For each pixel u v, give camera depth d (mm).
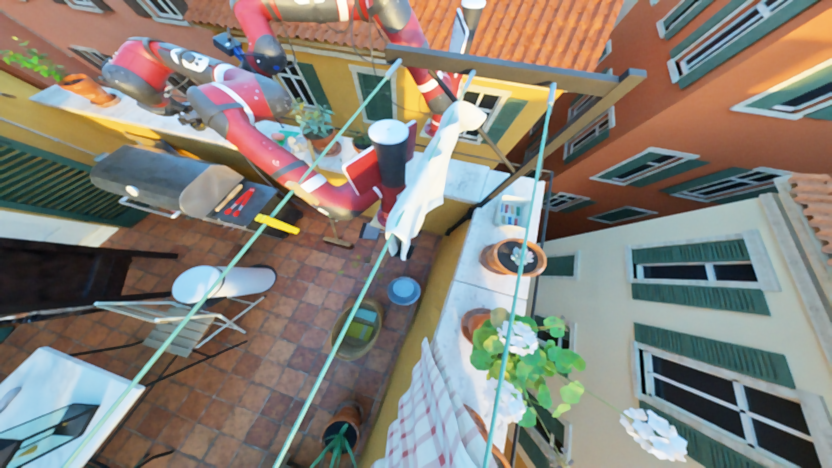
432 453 198
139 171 1032
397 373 1281
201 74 473
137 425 1369
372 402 1427
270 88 451
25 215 1620
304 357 1544
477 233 922
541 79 361
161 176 1018
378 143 371
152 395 1439
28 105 1359
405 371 1087
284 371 1505
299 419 155
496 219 909
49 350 970
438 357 358
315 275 1820
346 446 1152
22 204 1427
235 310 1688
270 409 1408
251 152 438
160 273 1821
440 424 207
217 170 1091
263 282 1643
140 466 1159
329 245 1947
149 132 1391
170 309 1293
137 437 1342
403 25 556
